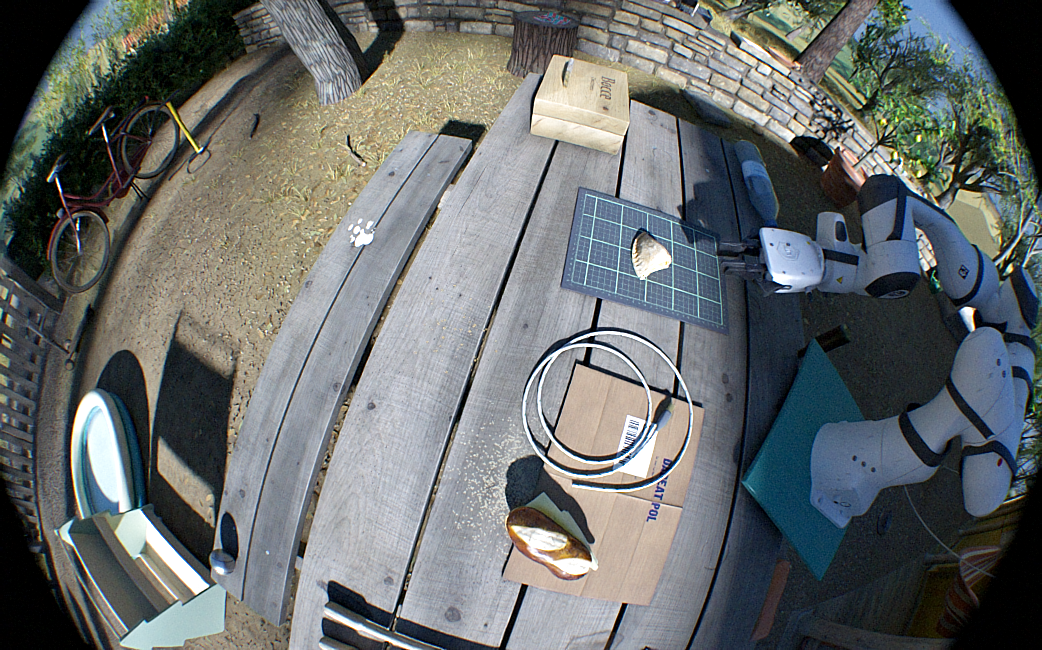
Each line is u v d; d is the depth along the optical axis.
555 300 0.467
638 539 0.349
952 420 0.126
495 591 0.316
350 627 0.269
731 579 0.328
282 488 0.568
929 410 0.178
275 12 0.853
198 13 1.212
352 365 0.706
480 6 2.019
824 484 0.333
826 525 0.331
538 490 0.366
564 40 1.680
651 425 0.407
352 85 1.718
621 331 0.459
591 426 0.401
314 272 0.773
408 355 0.418
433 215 1.406
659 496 0.372
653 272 0.500
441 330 0.435
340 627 0.266
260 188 1.414
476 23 2.206
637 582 0.325
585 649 0.287
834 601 0.792
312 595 0.279
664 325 0.470
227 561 0.429
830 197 1.956
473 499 0.359
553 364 0.432
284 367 0.673
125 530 0.468
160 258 1.189
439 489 0.360
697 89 2.248
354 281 0.774
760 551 0.344
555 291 0.473
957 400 0.123
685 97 2.156
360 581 0.300
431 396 0.401
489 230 0.503
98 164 1.030
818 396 0.419
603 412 0.409
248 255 1.248
